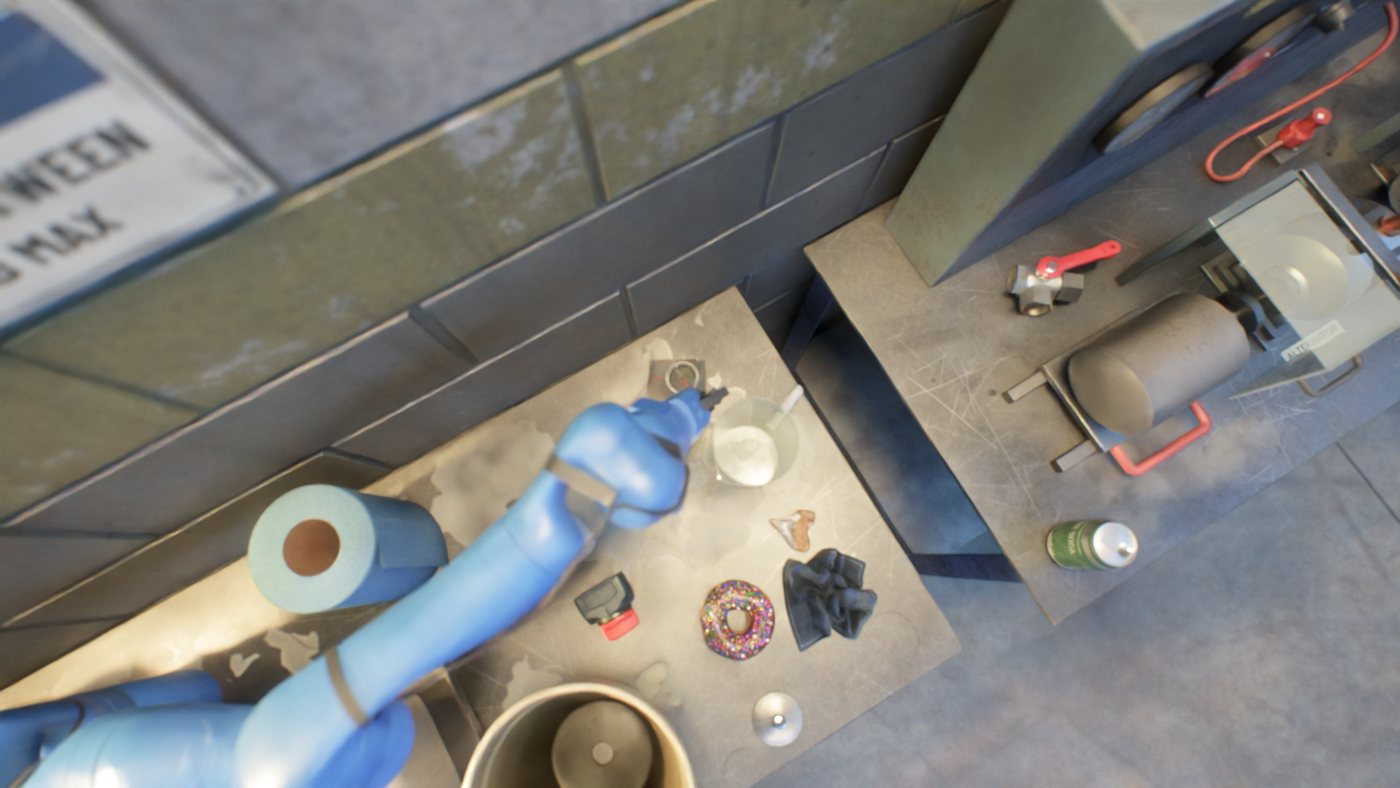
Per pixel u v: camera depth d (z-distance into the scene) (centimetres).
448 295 65.0
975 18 72.0
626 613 91.5
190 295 47.1
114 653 94.9
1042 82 67.1
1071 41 61.8
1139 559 98.6
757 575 97.7
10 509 57.9
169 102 33.8
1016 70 69.2
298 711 50.1
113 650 95.0
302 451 78.2
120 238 39.3
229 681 94.3
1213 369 88.0
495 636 95.8
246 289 49.6
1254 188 111.0
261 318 53.4
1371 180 111.5
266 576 76.0
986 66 72.5
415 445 95.6
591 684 74.4
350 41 36.7
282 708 50.7
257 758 49.5
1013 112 72.4
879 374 166.2
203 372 55.6
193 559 89.7
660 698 94.1
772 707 93.3
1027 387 101.7
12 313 39.9
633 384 103.5
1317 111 105.5
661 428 62.2
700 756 92.7
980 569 122.3
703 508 99.7
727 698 94.3
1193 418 103.0
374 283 57.1
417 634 51.0
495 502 99.6
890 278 107.3
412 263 57.5
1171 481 100.9
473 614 51.5
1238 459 101.7
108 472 61.0
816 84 66.4
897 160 96.9
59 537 66.4
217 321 51.0
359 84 39.3
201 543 86.3
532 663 95.0
